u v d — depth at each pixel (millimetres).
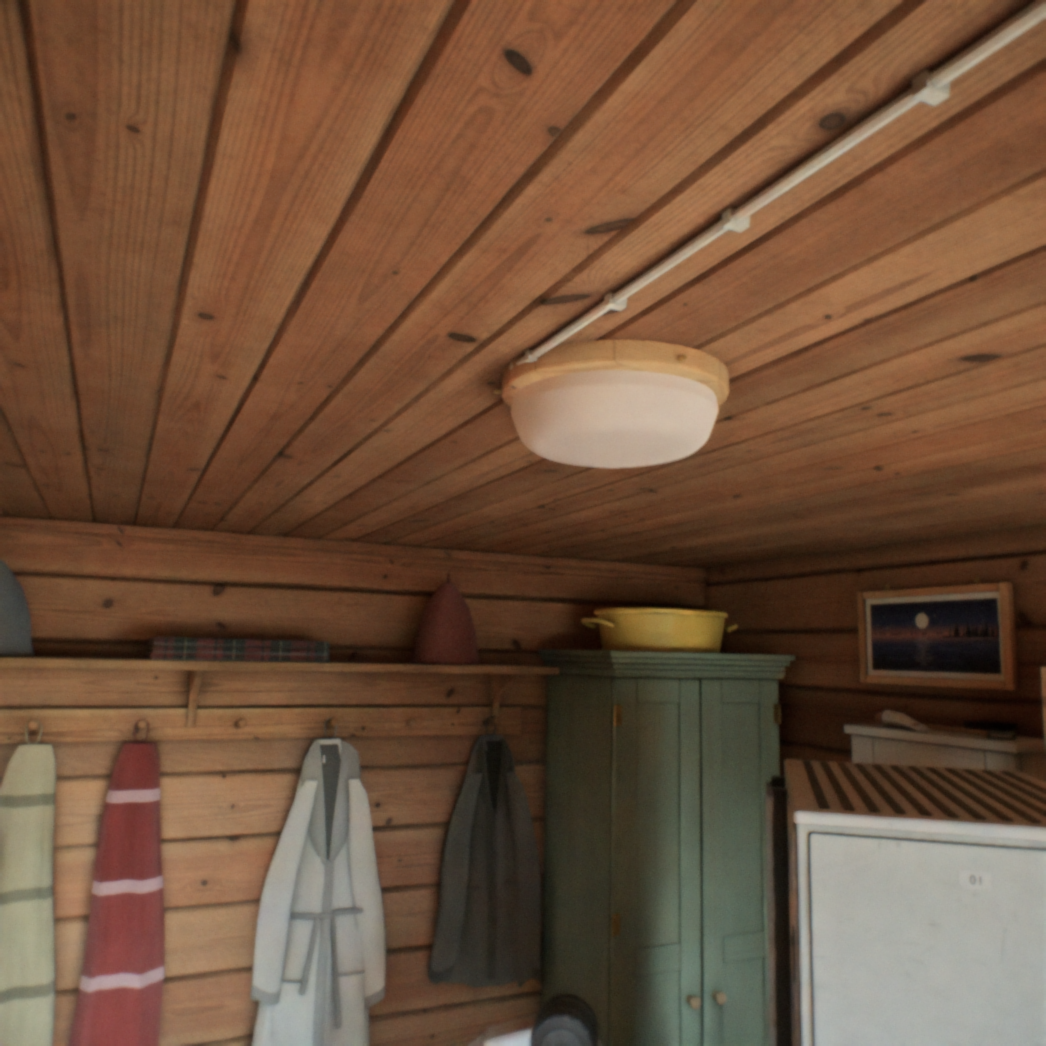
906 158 535
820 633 2501
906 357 884
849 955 982
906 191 572
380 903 2321
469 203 601
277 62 461
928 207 592
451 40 441
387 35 439
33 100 505
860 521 1928
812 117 497
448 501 1797
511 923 2482
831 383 973
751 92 476
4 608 1965
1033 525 1926
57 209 623
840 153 517
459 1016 2473
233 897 2264
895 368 918
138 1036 2046
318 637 2436
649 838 2332
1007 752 1799
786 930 1290
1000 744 1788
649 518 1956
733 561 2785
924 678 2145
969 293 728
